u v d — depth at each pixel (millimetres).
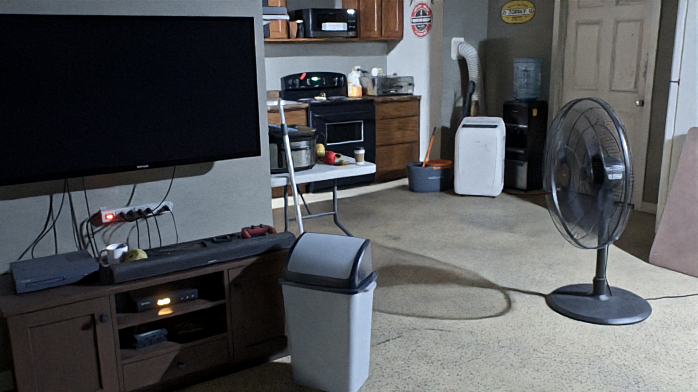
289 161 3528
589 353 3013
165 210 2988
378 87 6667
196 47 2763
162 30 2672
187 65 2756
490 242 4702
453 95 6639
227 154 2931
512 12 6392
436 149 6736
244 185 3230
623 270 4086
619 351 3028
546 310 3500
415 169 6234
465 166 5991
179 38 2716
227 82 2869
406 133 6817
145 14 2815
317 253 2660
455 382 2776
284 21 6134
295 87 6531
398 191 6382
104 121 2615
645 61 5346
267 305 2873
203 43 2776
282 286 2681
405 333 3252
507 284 3883
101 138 2621
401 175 7004
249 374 2876
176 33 2705
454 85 6621
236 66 2878
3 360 2768
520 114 6044
